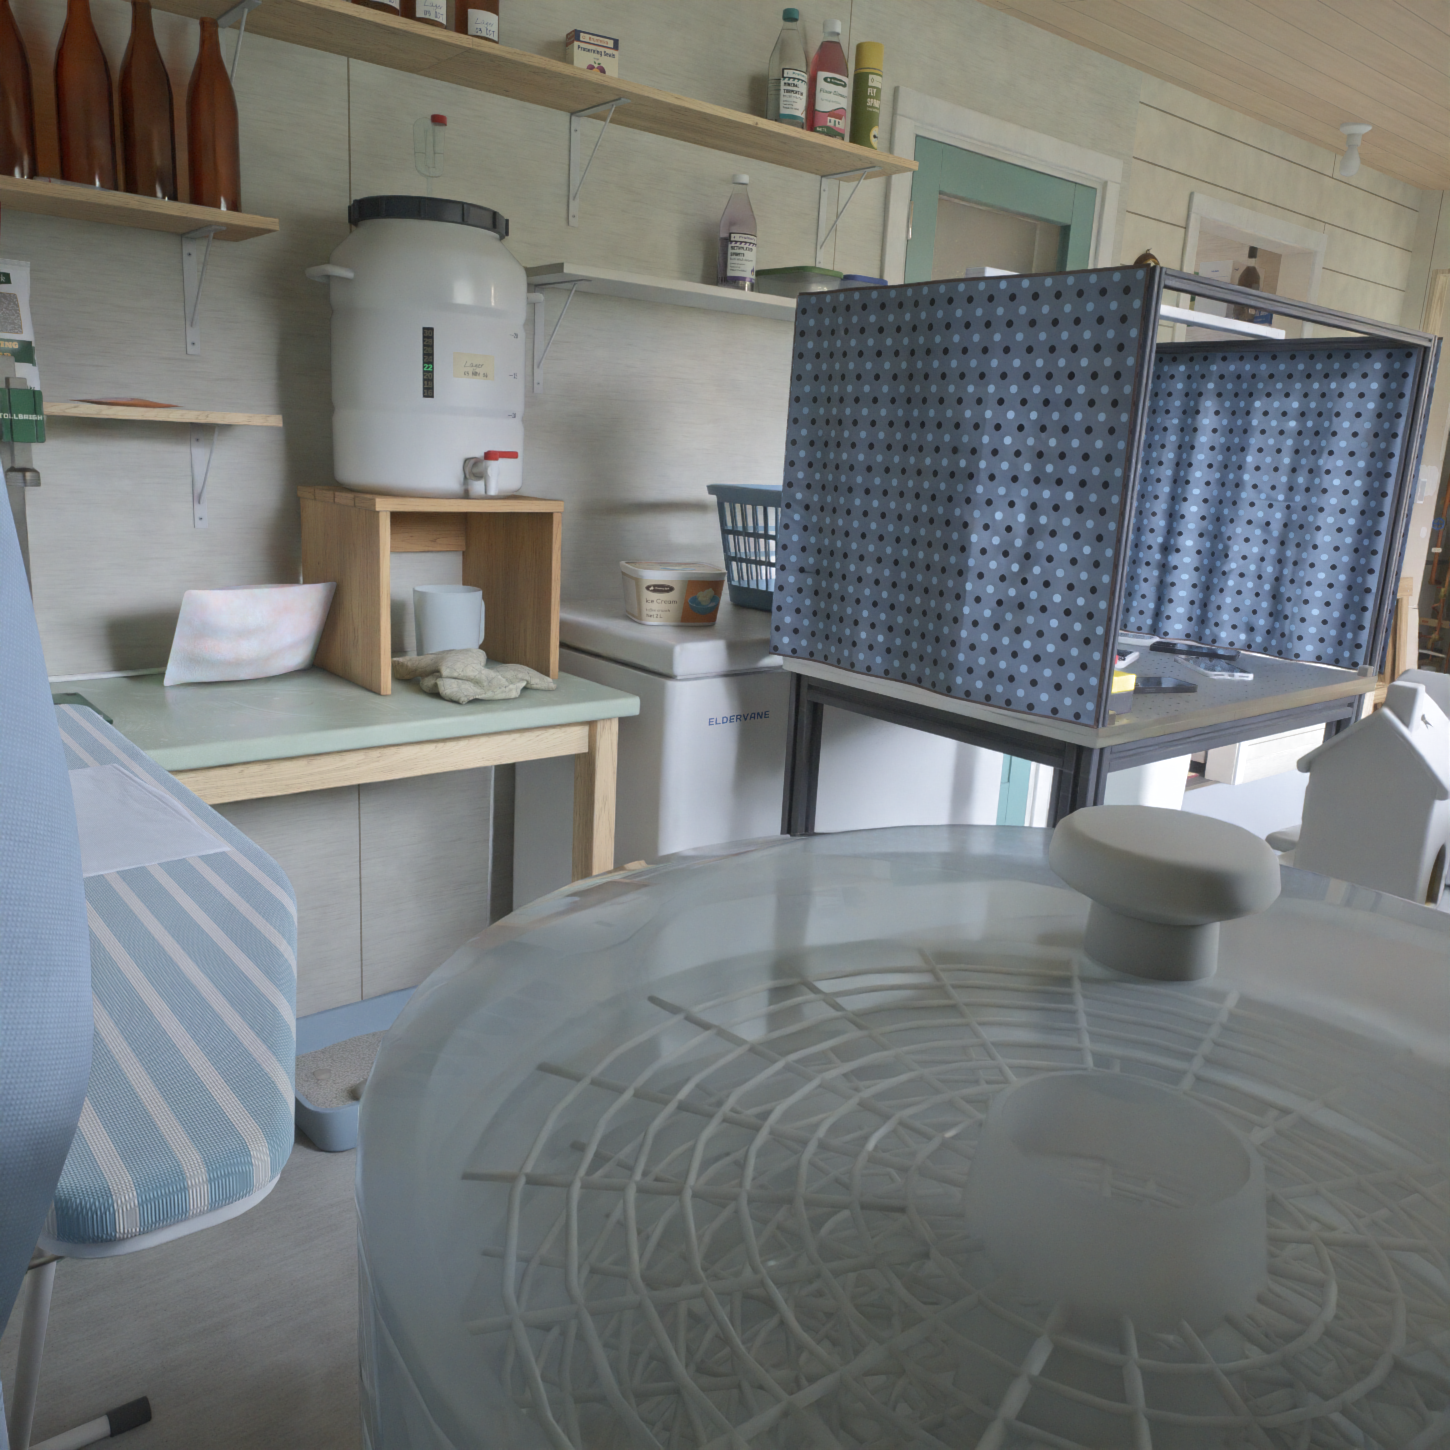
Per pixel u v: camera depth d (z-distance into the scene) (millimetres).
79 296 1919
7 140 1818
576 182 2419
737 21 2584
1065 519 1552
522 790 2487
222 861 876
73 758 1113
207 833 930
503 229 2045
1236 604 2289
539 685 2087
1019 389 1578
